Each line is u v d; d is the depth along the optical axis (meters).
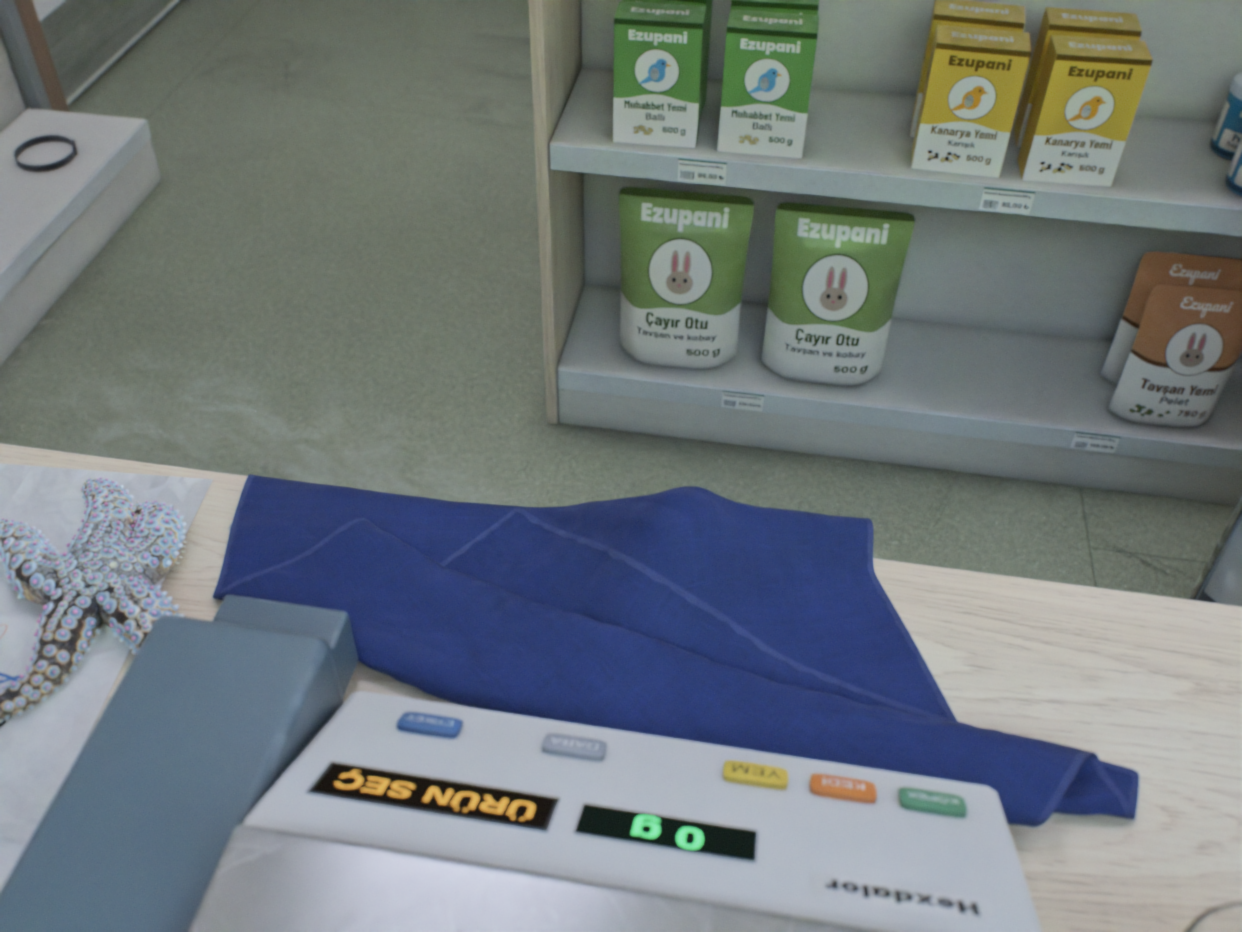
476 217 2.455
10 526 0.707
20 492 0.750
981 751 0.595
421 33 3.084
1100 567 1.777
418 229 2.420
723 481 1.902
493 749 0.551
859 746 0.600
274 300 2.242
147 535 0.698
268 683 0.545
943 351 1.955
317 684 0.556
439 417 2.007
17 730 0.624
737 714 0.616
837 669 0.656
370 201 2.496
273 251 2.359
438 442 1.962
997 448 1.875
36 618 0.678
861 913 0.454
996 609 0.689
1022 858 0.577
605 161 1.640
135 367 2.095
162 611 0.660
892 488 1.894
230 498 0.749
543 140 1.634
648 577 0.653
